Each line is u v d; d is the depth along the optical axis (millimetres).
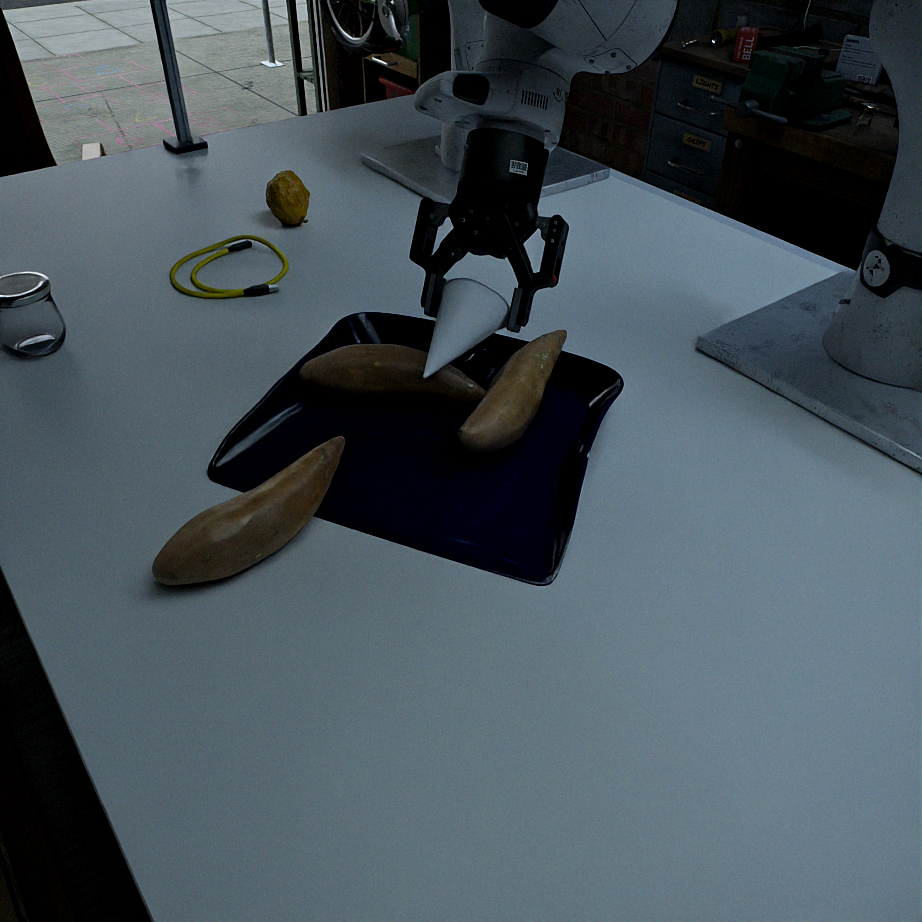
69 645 623
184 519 731
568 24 621
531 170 715
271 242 1172
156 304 1030
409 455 788
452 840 511
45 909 1241
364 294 1056
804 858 504
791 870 499
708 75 1979
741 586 677
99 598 659
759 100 1579
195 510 740
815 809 529
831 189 1675
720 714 583
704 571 690
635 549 709
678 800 533
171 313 1013
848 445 825
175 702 585
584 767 550
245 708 582
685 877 495
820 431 842
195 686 596
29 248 1150
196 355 939
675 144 2135
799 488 773
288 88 4958
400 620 646
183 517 733
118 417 846
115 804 526
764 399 885
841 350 907
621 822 521
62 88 4922
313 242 1173
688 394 891
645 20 637
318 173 1382
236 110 4614
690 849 508
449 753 557
